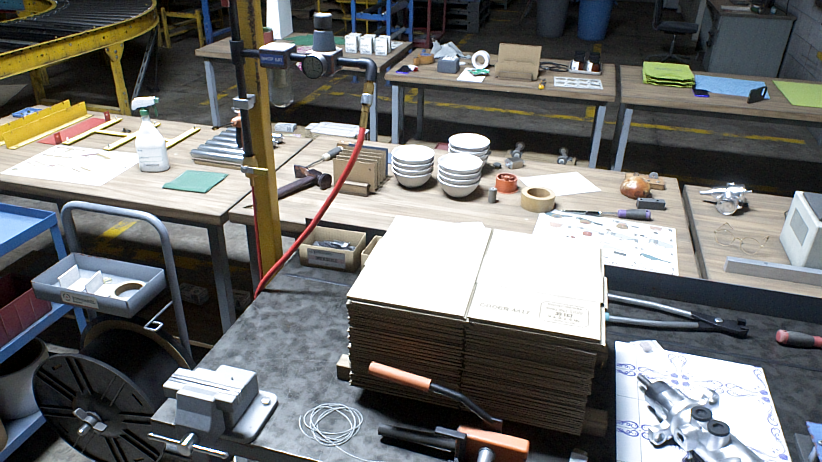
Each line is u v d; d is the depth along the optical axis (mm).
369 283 1205
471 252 1317
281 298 1609
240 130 1685
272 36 4055
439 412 1269
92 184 2238
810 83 3856
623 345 1463
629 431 1230
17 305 2063
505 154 4296
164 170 2348
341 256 1701
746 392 1333
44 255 2934
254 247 2110
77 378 1836
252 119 1665
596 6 8406
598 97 3583
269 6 4403
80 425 1853
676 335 1504
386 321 1174
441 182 2119
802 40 6011
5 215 2140
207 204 2117
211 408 1116
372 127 4100
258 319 1529
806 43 5888
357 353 1235
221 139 2550
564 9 8615
